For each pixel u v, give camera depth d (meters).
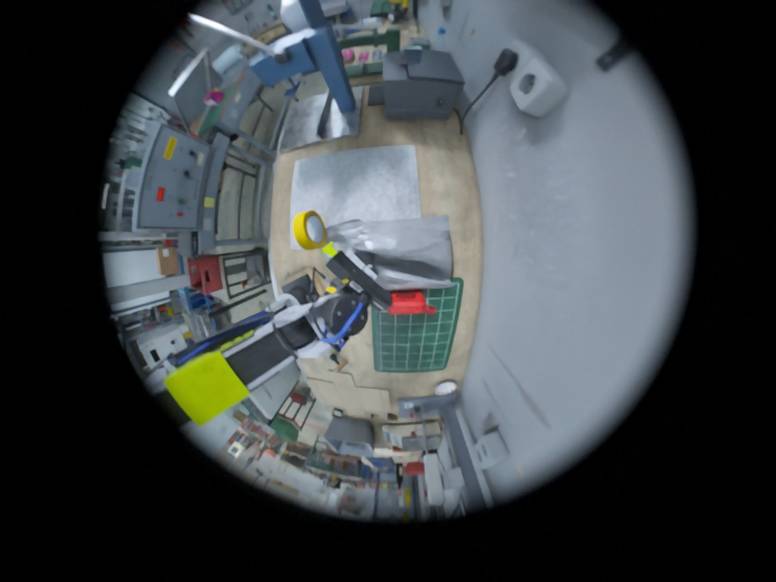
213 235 0.552
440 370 0.372
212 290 0.504
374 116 0.412
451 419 0.260
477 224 0.398
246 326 0.117
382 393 0.363
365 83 0.446
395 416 0.354
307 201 0.397
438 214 0.399
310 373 0.372
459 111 0.414
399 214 0.396
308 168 0.401
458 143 0.408
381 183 0.399
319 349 0.135
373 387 0.371
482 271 0.392
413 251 0.310
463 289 0.390
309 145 0.408
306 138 0.395
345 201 0.397
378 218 0.396
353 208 0.397
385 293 0.209
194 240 0.412
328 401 0.358
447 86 0.259
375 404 0.360
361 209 0.397
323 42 0.140
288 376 0.908
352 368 0.376
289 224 0.397
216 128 0.457
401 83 0.259
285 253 0.394
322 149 0.407
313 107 0.402
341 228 0.334
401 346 0.378
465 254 0.394
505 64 0.110
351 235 0.329
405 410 0.344
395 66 0.249
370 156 0.403
